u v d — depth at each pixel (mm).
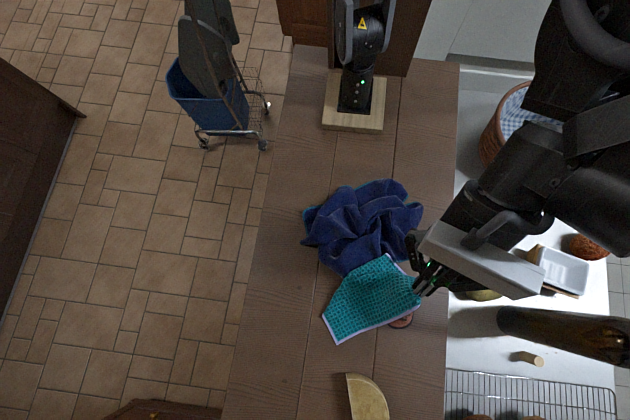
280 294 417
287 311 412
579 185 124
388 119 480
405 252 414
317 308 413
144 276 1367
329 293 418
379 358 399
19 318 1324
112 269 1374
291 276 423
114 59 1631
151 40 1660
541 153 140
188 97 1271
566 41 104
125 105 1567
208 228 1419
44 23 1684
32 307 1335
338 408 385
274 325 408
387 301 367
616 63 89
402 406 386
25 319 1323
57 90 1586
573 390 464
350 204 434
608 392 449
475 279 172
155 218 1429
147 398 1254
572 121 114
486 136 517
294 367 396
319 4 1350
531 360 443
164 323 1321
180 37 856
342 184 454
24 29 1674
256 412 384
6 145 1209
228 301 1345
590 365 473
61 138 1475
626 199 108
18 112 1237
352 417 365
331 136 472
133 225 1421
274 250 431
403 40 425
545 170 141
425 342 403
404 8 377
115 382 1267
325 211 417
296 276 423
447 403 460
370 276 391
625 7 85
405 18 391
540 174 144
